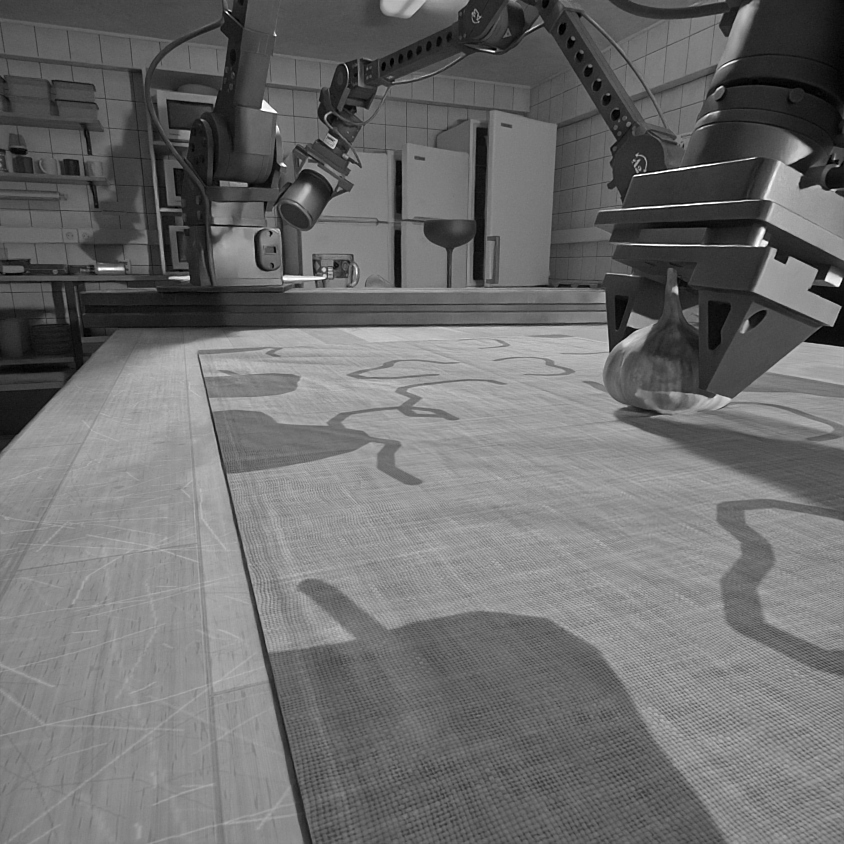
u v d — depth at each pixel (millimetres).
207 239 662
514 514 170
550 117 4171
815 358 475
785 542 153
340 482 195
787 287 215
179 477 204
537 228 3956
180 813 79
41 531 162
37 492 190
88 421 276
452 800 79
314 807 78
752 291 210
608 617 120
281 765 87
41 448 235
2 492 190
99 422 274
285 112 3875
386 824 76
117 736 92
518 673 104
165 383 365
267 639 113
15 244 3509
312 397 319
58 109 3435
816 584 133
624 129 805
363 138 4093
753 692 99
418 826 75
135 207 3690
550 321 742
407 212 3516
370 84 1216
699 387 255
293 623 118
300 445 234
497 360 447
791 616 121
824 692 99
